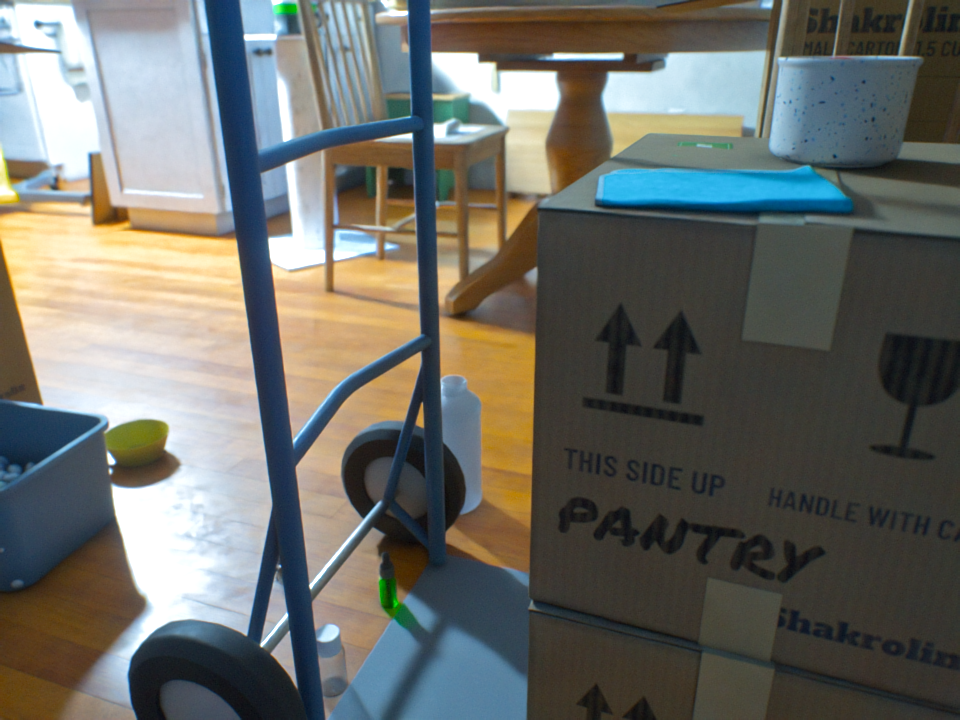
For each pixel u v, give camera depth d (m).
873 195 0.485
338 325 1.996
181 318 2.053
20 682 0.892
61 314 2.088
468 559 1.089
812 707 0.515
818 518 0.466
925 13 0.873
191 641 0.690
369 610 1.001
